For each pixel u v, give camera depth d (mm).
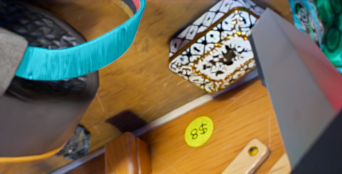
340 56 327
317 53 152
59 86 411
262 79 145
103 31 465
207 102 512
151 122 534
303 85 120
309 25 374
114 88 505
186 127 512
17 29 423
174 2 452
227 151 480
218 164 479
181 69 462
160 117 532
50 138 403
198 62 456
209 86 476
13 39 337
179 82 507
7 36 336
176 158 502
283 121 118
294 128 112
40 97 384
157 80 503
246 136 477
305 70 123
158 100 519
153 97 516
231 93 503
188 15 461
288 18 470
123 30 359
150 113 529
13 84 376
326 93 112
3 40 336
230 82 477
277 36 150
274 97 129
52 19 431
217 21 440
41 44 426
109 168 498
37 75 353
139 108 523
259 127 474
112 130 539
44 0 442
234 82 507
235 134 483
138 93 511
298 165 65
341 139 60
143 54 483
